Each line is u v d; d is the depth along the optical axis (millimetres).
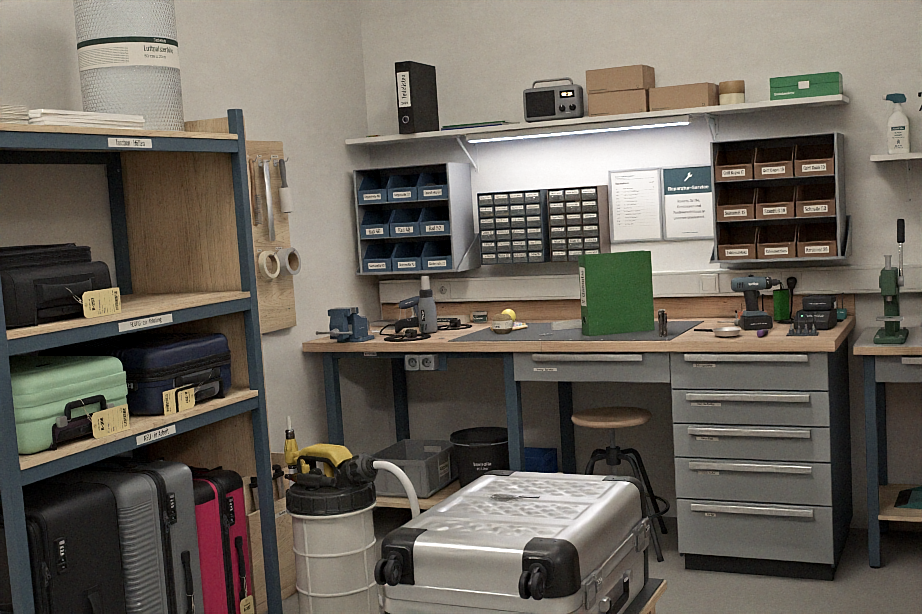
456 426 5401
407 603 2277
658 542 4425
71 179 3634
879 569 4167
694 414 4175
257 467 3642
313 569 3378
